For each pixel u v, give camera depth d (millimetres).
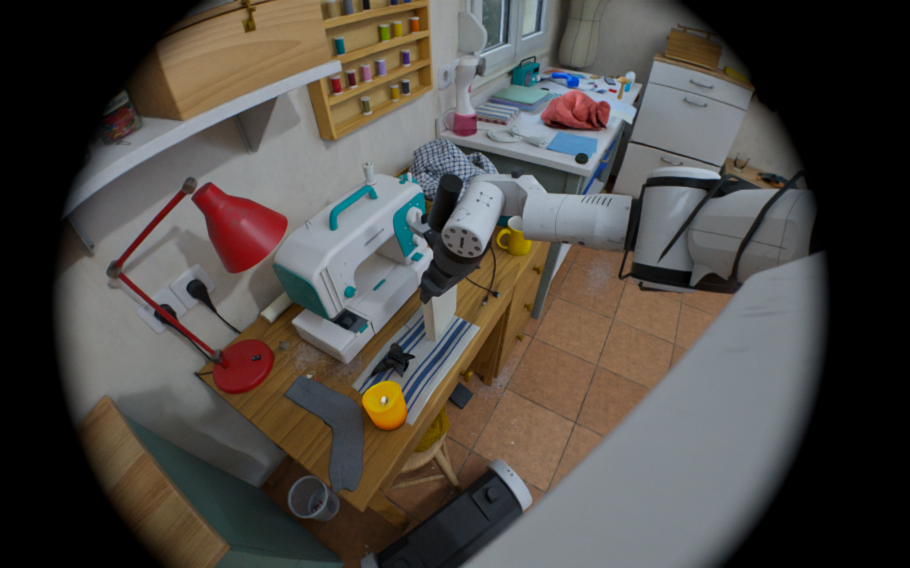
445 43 1138
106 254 544
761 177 1820
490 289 926
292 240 652
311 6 494
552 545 53
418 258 868
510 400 1500
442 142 1044
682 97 1814
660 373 1550
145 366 689
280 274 664
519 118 1410
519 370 1597
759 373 62
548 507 61
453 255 536
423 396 730
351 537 1162
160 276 655
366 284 853
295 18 483
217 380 748
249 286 869
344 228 666
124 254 492
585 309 1826
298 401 728
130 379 665
